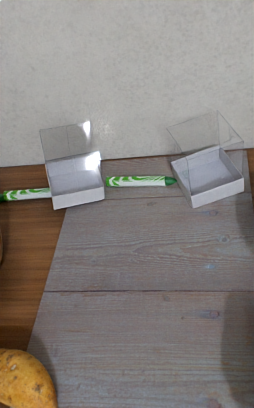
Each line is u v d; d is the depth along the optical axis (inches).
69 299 21.65
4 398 17.62
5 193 27.06
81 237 24.33
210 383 17.57
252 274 20.51
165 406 17.33
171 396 17.53
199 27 21.23
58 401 18.35
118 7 20.89
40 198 27.47
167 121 25.97
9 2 21.35
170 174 26.38
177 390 17.64
